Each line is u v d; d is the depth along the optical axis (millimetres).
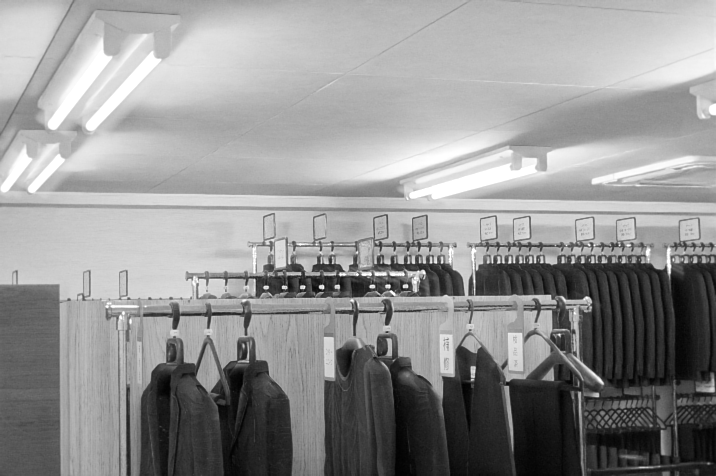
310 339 3286
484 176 6058
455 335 3426
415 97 4542
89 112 4460
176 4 3206
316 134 5326
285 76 4124
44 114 4715
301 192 7463
